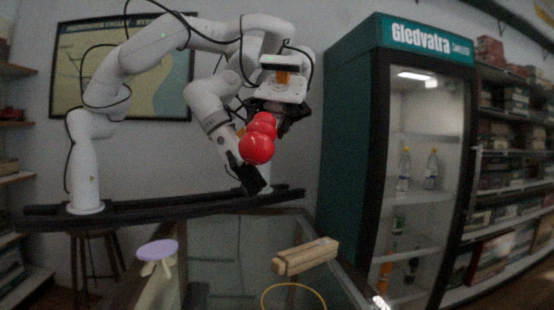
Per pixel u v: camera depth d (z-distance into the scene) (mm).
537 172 1392
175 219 773
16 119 1238
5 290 990
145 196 1409
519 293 989
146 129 1389
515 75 1079
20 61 1332
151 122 1388
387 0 1388
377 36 803
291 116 458
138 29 1347
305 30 1386
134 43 505
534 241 1257
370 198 838
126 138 1388
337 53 1182
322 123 1404
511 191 1121
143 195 1408
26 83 1344
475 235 1142
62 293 1331
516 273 1136
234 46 800
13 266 1122
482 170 1354
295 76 526
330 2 1380
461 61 818
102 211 673
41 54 1338
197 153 1405
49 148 1374
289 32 555
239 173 515
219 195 985
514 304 911
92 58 1346
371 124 879
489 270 1210
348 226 991
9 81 1336
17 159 1291
